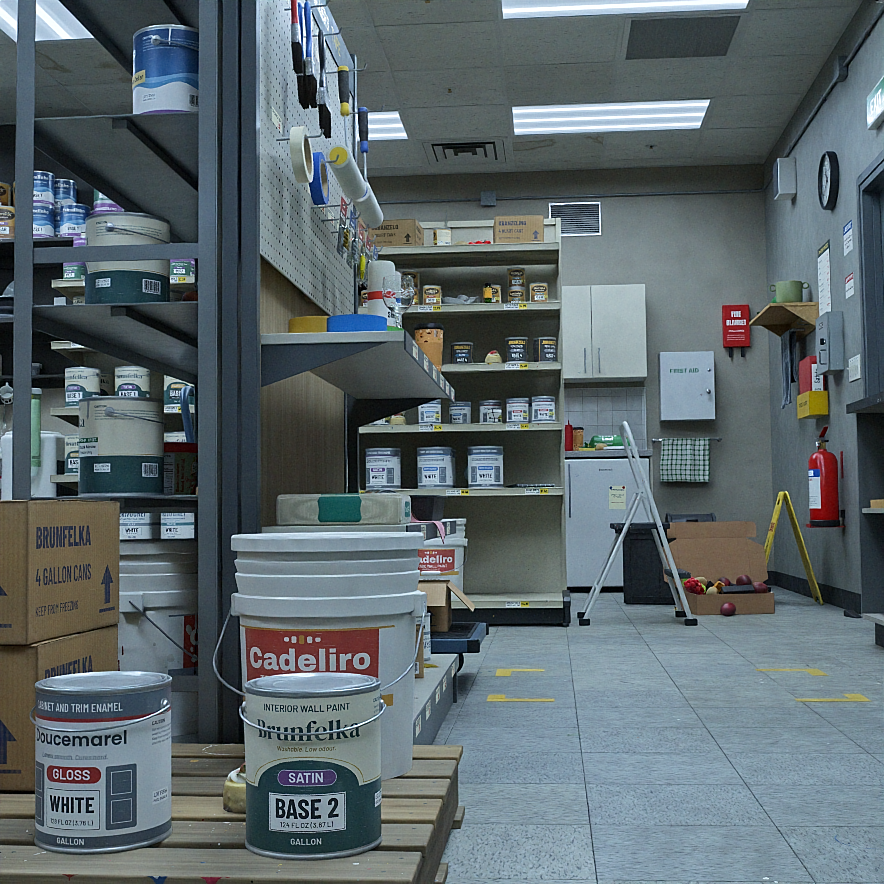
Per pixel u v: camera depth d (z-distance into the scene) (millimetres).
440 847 1762
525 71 6563
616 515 7690
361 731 1447
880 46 5385
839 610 6151
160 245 2269
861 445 4651
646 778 2368
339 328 2287
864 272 5712
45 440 6014
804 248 7071
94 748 1450
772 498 8223
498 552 6012
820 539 6774
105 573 2070
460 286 6102
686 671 3919
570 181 8460
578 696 3422
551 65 6472
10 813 1647
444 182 8536
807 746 2662
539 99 7014
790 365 7062
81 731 1445
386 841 1489
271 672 1819
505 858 1833
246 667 1866
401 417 5754
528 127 7526
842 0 5673
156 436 2407
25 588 1786
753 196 8347
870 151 5588
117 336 2666
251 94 2269
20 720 1784
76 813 1445
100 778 1450
